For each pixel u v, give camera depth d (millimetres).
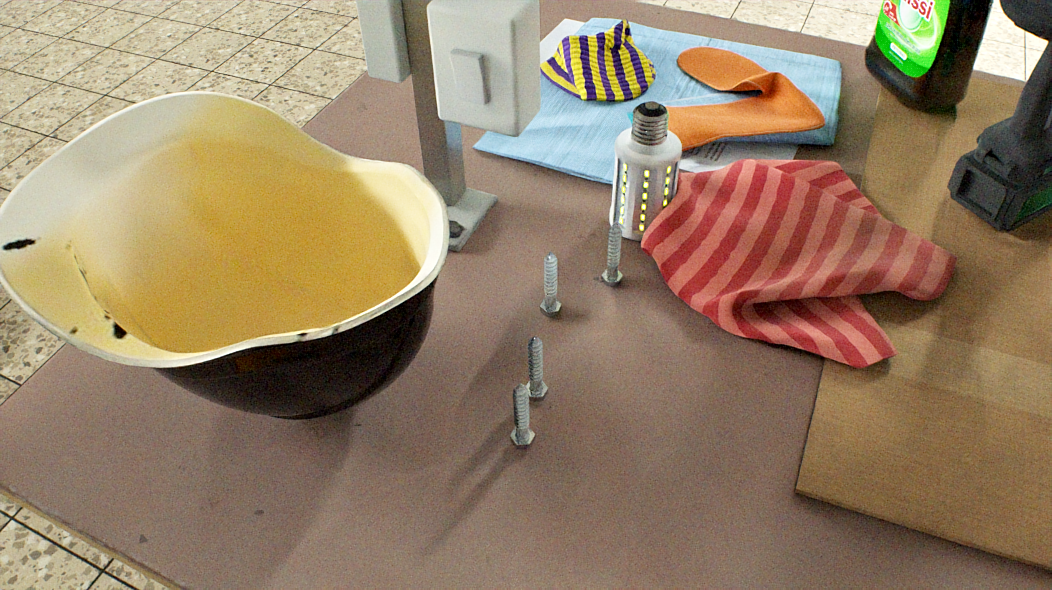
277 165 550
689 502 483
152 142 521
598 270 625
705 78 807
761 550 460
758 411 528
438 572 455
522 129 575
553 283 572
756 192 673
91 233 490
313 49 2784
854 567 450
